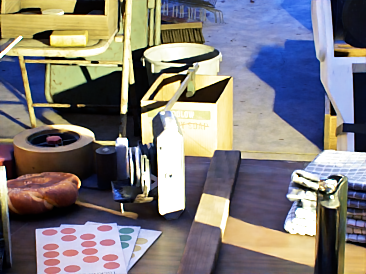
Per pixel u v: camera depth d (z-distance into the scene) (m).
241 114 4.043
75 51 3.236
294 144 3.731
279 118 3.993
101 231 1.324
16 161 1.485
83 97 4.076
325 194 1.127
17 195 1.354
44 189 1.363
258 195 1.435
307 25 5.301
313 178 1.295
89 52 3.239
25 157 1.462
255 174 1.505
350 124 1.586
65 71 4.078
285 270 1.230
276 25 5.311
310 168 1.362
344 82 1.591
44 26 3.349
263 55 4.803
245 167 1.531
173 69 3.762
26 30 3.360
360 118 1.638
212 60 3.792
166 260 1.258
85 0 3.522
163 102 3.364
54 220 1.369
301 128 3.885
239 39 5.070
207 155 3.396
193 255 1.227
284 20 5.404
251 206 1.401
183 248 1.287
